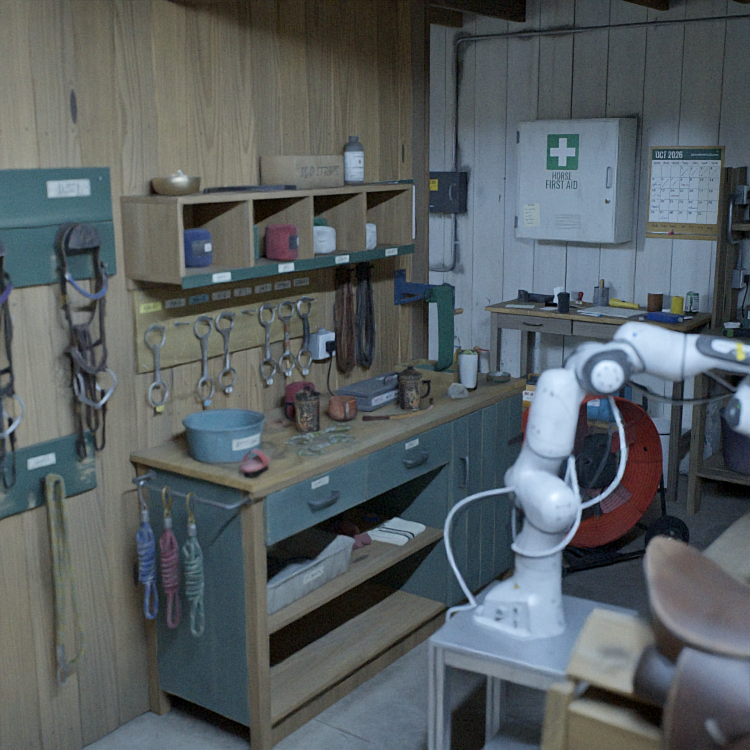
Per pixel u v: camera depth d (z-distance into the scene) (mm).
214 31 3133
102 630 3062
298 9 3425
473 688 3389
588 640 1862
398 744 3075
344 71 3661
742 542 2507
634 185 5392
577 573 4291
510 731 2688
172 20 2994
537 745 2625
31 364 2746
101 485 2991
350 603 3749
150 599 3159
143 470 3068
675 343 2327
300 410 3234
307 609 3075
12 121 2611
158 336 3074
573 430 2371
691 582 1771
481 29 5753
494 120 5807
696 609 1713
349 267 3738
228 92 3212
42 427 2799
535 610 2423
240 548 2878
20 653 2831
